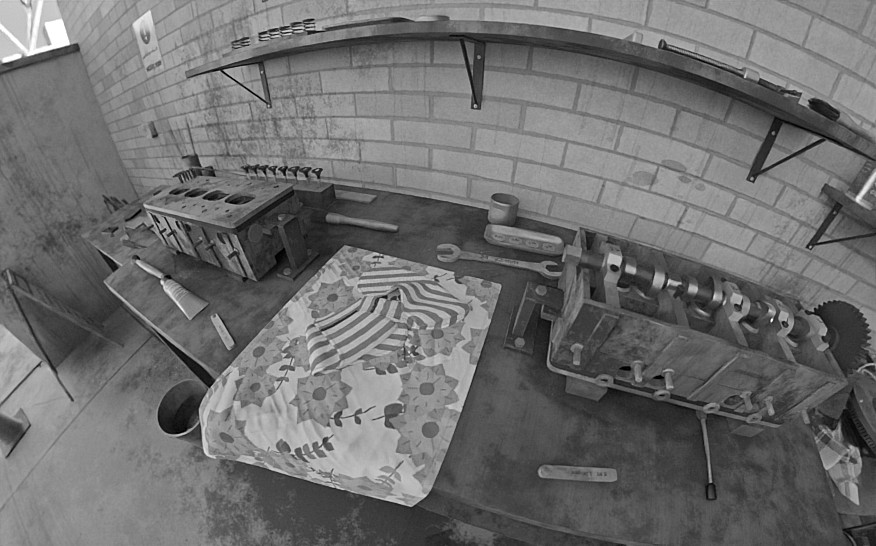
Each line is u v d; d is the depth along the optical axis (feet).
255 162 3.199
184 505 2.763
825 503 0.537
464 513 2.365
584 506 0.840
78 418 3.317
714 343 0.753
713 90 1.155
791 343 0.760
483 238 2.097
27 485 2.189
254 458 1.140
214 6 1.922
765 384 0.728
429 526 2.890
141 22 2.192
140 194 5.199
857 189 0.782
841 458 0.738
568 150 1.916
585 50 1.176
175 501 2.774
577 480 0.916
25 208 2.955
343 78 2.163
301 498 3.075
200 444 3.207
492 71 1.756
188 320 1.508
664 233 1.952
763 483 0.719
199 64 2.462
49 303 3.174
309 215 2.387
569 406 1.150
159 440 3.371
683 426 1.008
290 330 1.469
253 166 2.526
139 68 2.748
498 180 2.307
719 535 0.635
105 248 2.688
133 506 2.569
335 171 2.871
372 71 2.048
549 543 2.084
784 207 1.305
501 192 2.366
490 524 2.273
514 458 1.004
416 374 1.290
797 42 0.699
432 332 1.466
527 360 1.337
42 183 3.153
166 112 3.166
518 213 2.428
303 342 1.414
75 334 4.413
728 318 0.816
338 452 1.035
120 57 2.698
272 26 1.975
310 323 1.506
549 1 1.298
